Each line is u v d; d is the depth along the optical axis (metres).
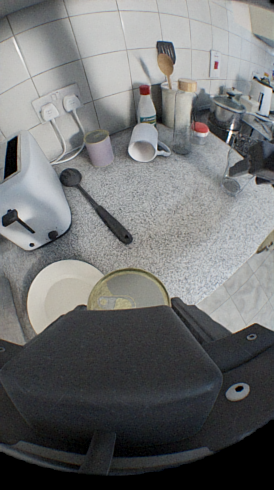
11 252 0.396
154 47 0.352
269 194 0.337
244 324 0.752
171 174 0.434
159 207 0.388
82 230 0.394
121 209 0.405
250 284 0.900
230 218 0.335
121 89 0.459
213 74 0.482
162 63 0.339
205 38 0.324
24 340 0.253
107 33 0.281
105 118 0.528
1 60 0.232
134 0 0.183
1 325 0.274
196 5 0.177
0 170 0.276
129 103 0.514
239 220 0.326
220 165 0.422
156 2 0.189
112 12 0.219
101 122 0.535
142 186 0.430
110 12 0.218
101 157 0.463
